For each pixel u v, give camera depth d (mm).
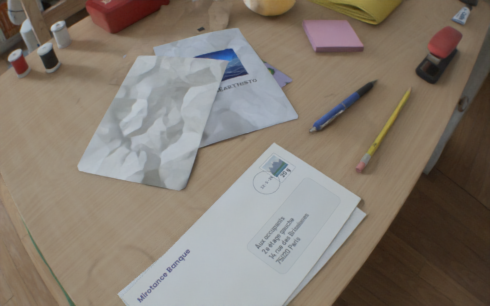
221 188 330
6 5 1612
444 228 1065
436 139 362
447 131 1001
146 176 337
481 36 516
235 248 292
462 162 1228
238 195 322
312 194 321
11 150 364
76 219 310
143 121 379
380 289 960
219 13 496
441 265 986
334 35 460
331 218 306
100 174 339
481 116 1386
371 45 466
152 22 507
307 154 351
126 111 390
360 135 365
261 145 358
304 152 352
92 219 311
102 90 417
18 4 869
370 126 372
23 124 389
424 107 392
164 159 348
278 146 354
